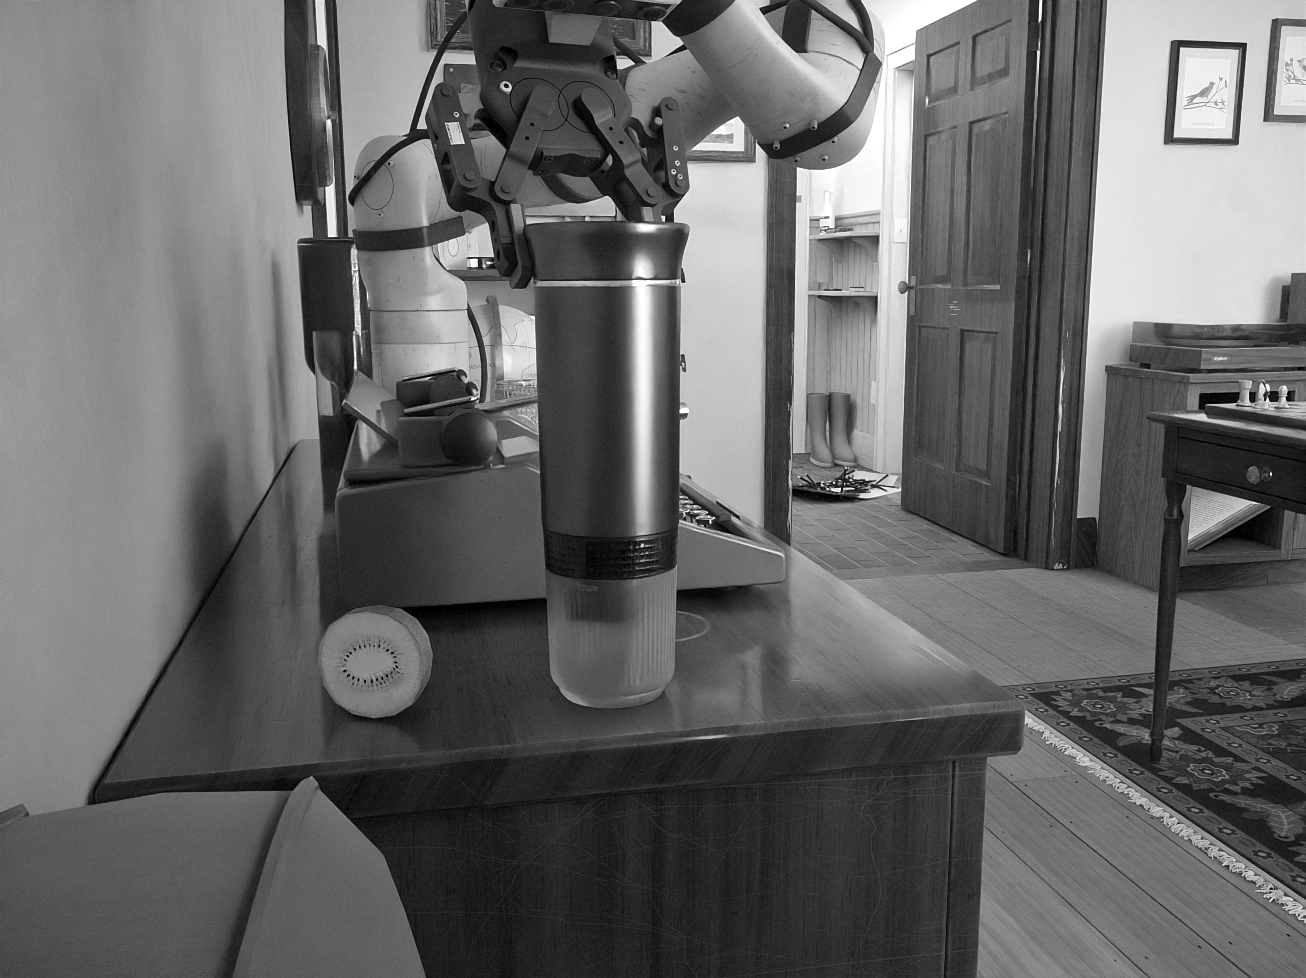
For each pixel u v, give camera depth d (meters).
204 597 0.830
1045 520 4.007
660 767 0.559
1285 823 2.133
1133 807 2.219
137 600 0.623
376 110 3.299
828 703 0.597
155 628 0.664
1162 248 3.910
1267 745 2.487
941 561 4.143
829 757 0.578
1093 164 3.775
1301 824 2.129
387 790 0.532
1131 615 3.471
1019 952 1.745
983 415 4.318
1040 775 2.363
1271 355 3.564
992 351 4.232
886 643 0.694
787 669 0.649
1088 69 3.725
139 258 0.666
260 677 0.641
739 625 0.732
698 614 0.756
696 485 1.226
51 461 0.480
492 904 0.566
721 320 3.622
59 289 0.503
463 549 0.745
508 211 0.585
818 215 6.516
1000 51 4.083
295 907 0.291
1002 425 4.172
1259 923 1.820
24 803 0.428
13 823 0.362
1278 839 2.073
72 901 0.281
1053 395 3.923
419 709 0.592
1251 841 2.066
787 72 0.799
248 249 1.179
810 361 6.653
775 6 0.884
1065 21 3.757
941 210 4.589
